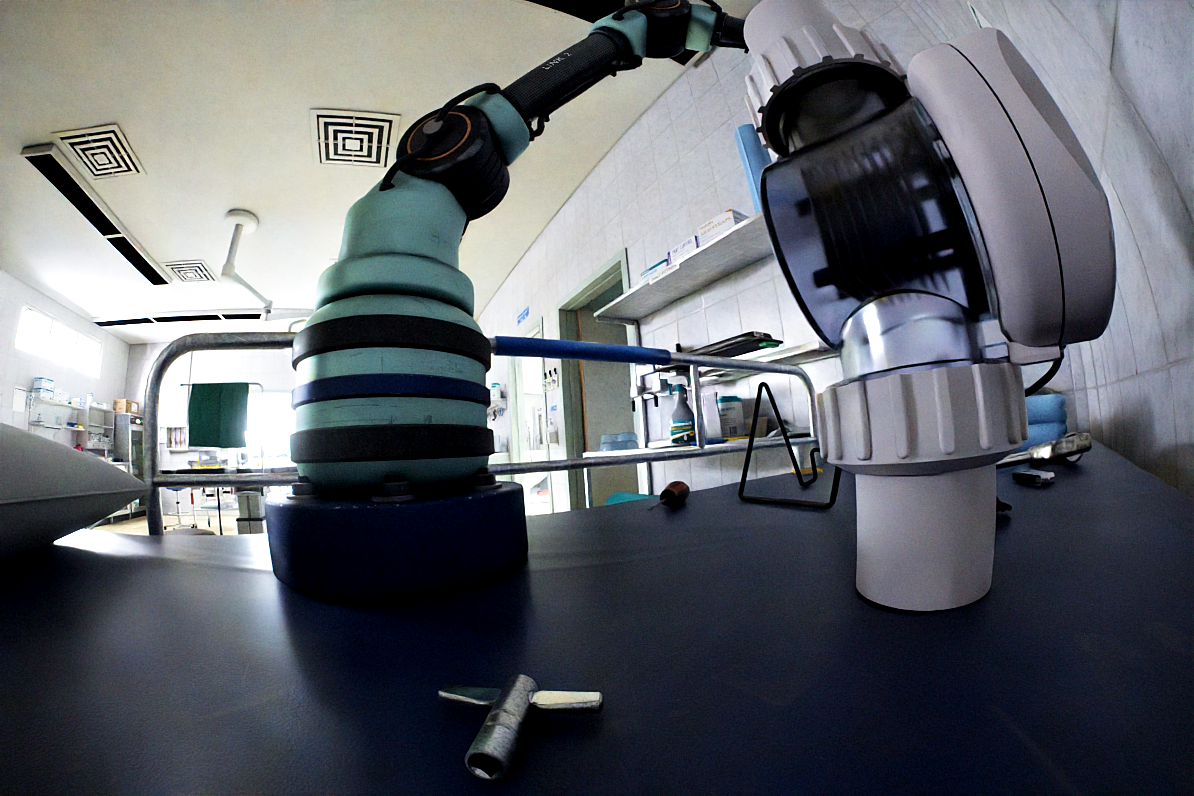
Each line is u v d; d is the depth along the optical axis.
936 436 0.097
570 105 2.030
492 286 4.762
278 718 0.062
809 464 1.343
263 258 3.030
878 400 0.113
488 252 3.883
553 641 0.130
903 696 0.066
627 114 2.139
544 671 0.108
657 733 0.073
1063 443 0.238
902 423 0.103
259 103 1.341
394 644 0.120
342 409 0.184
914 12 0.659
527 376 7.705
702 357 0.669
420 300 0.211
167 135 1.143
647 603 0.163
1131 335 0.270
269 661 0.089
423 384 0.201
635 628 0.138
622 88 1.908
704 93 1.666
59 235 1.137
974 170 0.067
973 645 0.072
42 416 1.684
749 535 0.263
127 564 0.128
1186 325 0.114
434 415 0.207
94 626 0.058
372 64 1.414
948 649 0.076
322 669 0.094
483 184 0.262
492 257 4.004
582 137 2.343
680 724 0.076
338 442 0.178
